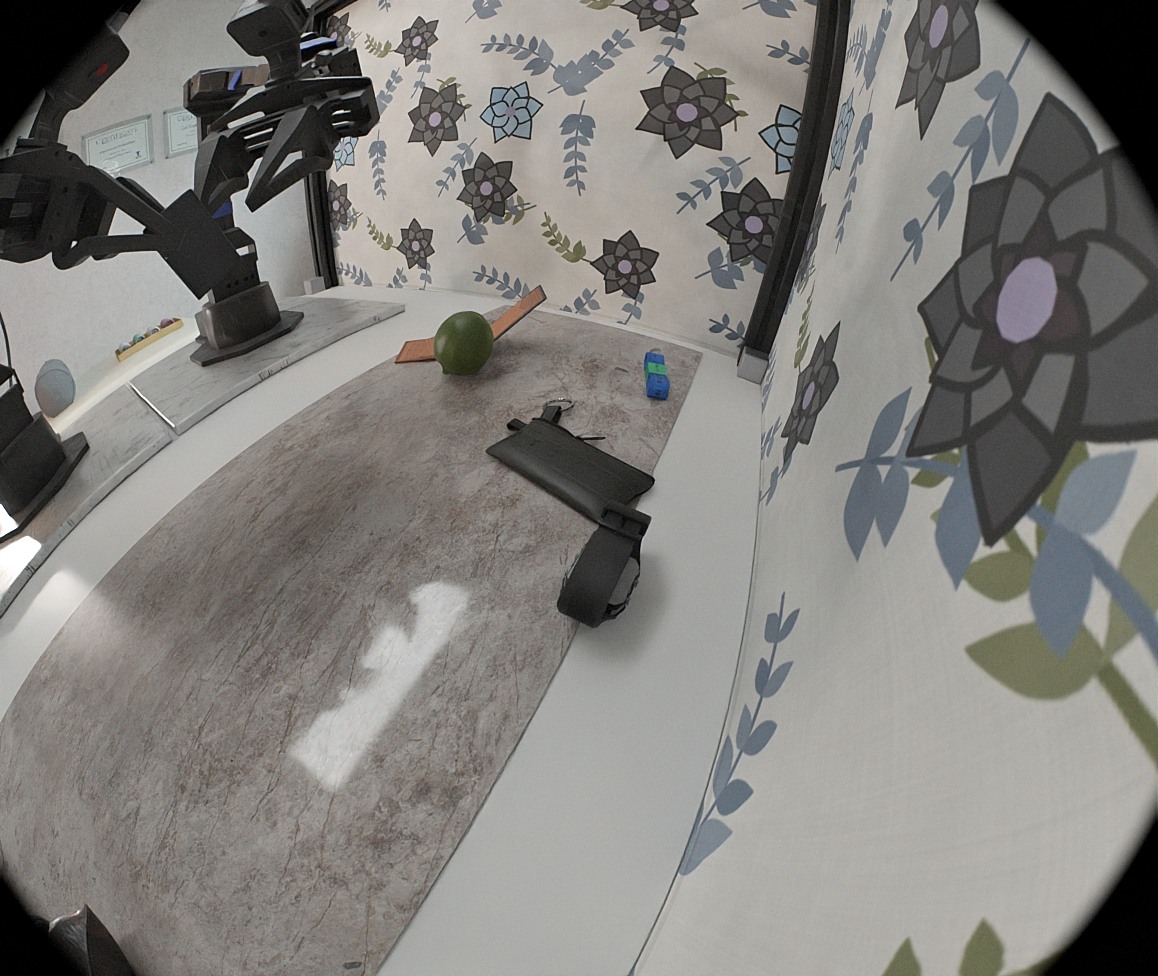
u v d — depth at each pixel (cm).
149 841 6.8
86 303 59.9
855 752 6.7
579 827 12.9
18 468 13.8
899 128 8.5
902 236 10.3
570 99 34.5
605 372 41.9
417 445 29.6
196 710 12.8
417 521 23.9
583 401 36.5
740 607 21.5
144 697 12.0
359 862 10.3
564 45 28.0
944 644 5.4
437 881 10.5
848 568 11.3
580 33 26.0
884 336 12.1
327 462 27.4
